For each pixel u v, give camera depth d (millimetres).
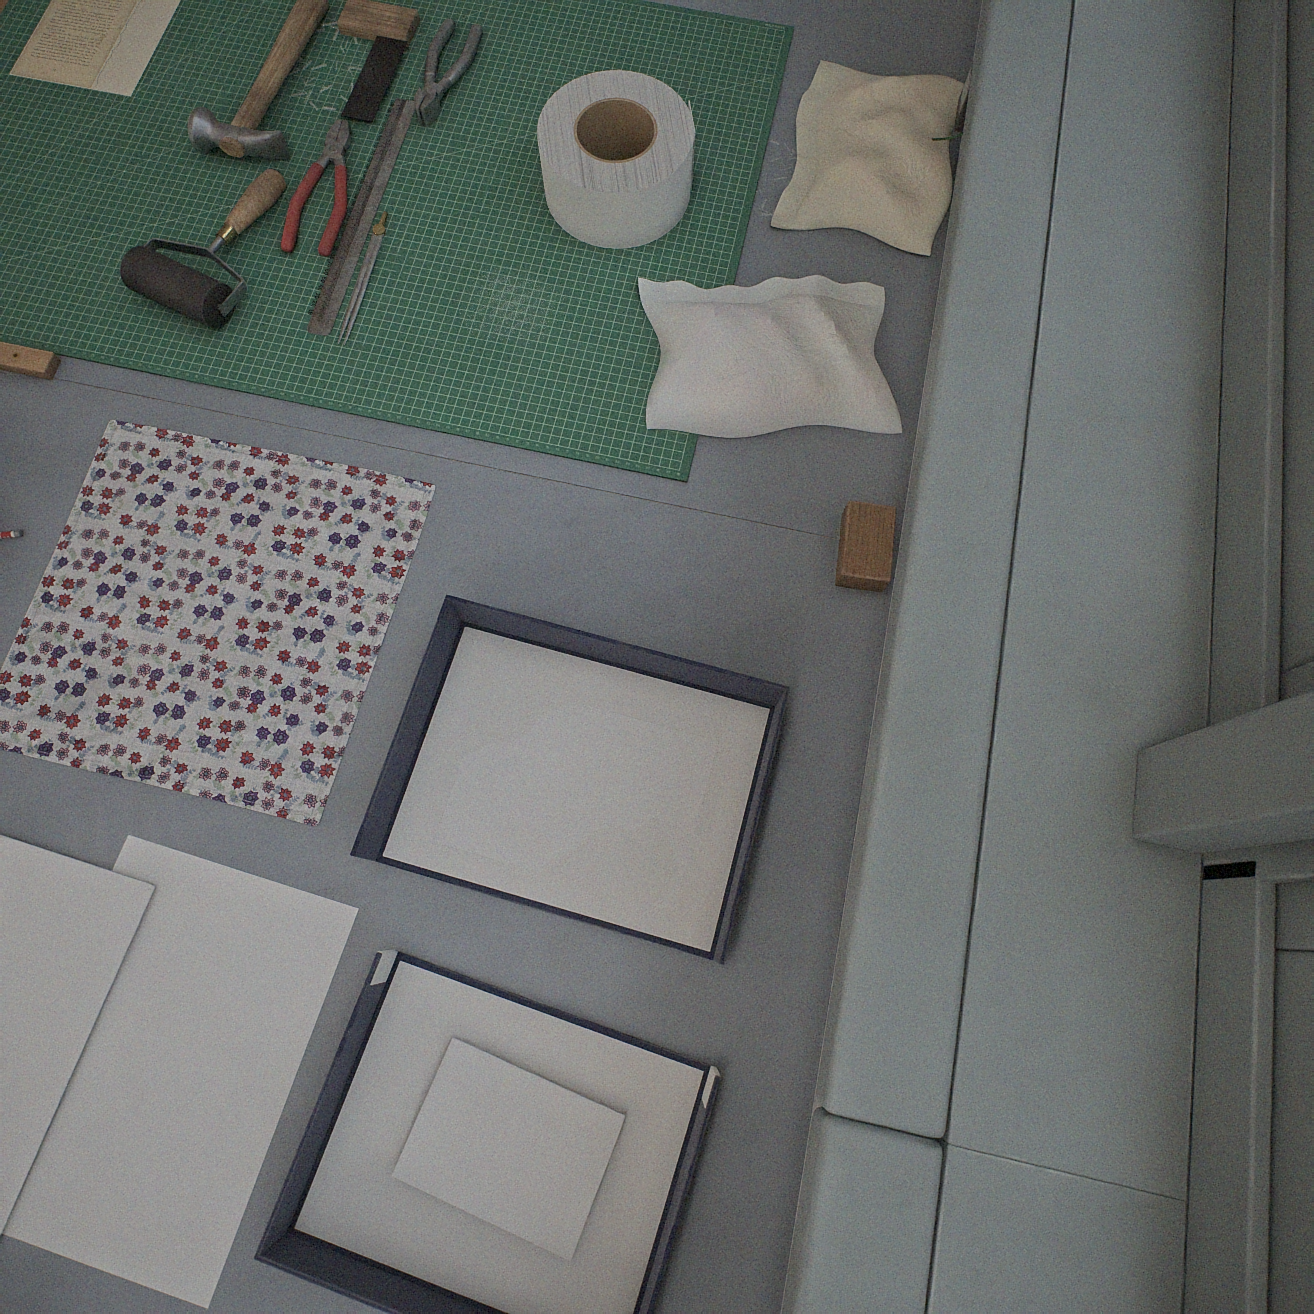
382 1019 710
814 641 811
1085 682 524
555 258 928
